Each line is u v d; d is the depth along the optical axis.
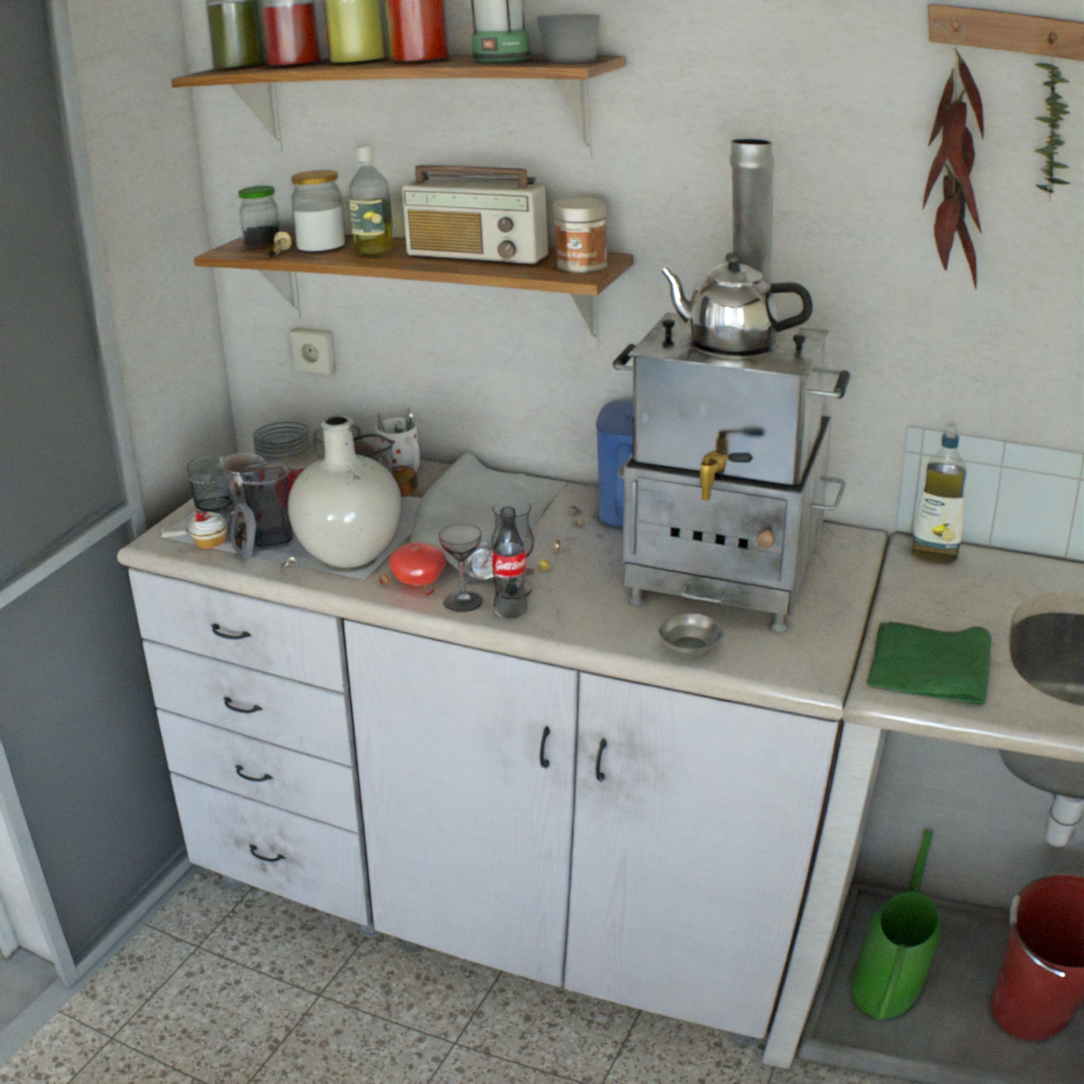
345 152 2.176
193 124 2.320
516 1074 1.962
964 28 1.450
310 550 1.948
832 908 1.664
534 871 1.940
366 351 2.335
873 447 1.855
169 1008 2.203
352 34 1.915
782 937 1.714
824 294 1.802
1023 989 1.674
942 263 1.588
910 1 1.524
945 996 1.866
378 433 2.261
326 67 1.947
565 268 1.891
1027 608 1.642
